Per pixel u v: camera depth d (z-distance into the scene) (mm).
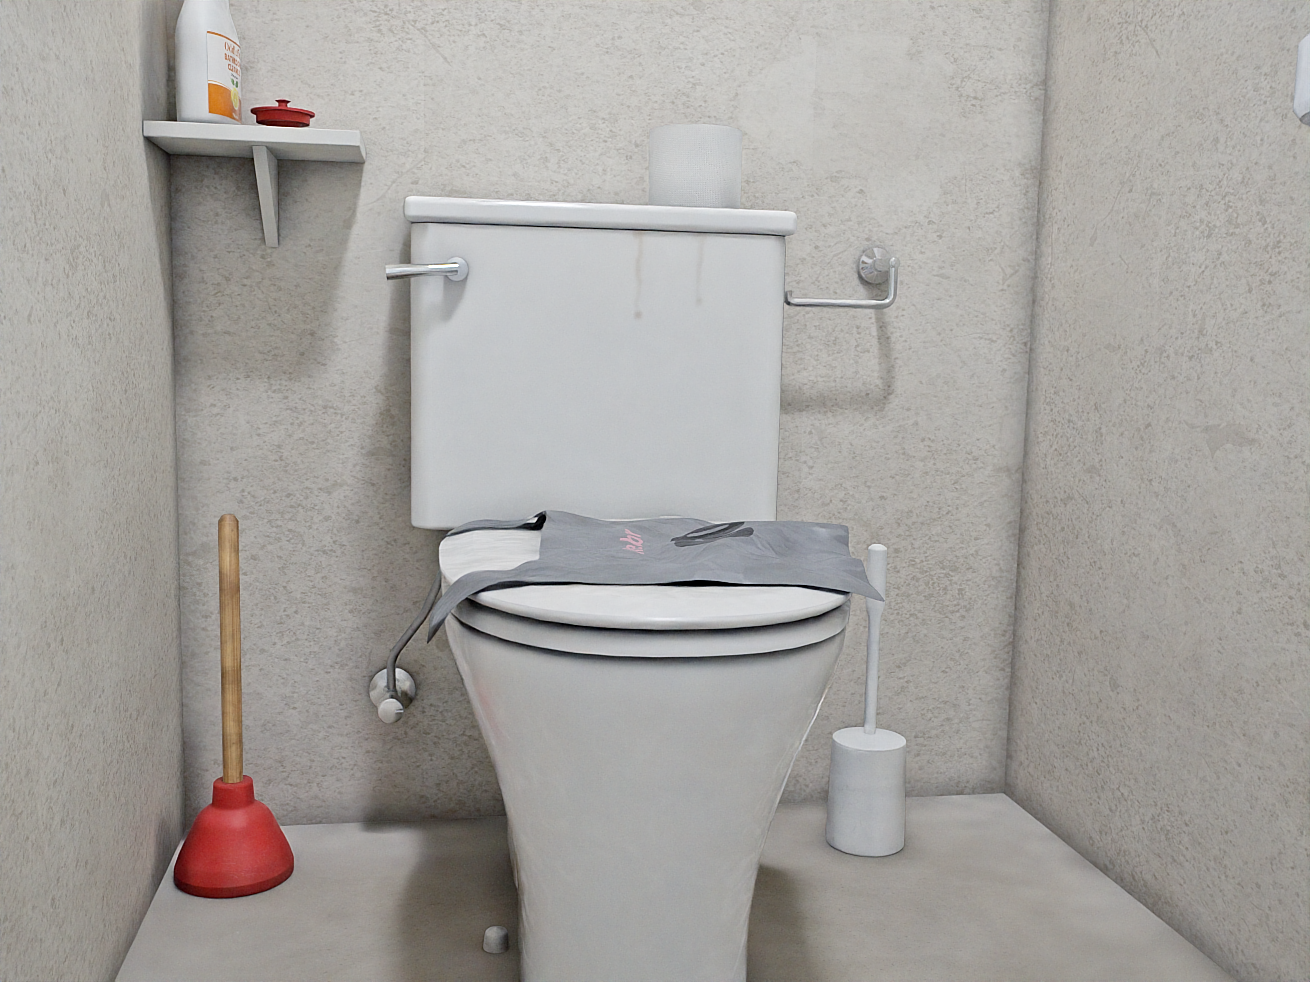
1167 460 1420
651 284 1433
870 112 1664
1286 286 1225
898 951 1345
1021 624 1767
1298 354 1208
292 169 1546
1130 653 1495
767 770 1061
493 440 1424
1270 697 1248
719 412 1465
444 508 1423
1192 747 1374
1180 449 1396
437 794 1675
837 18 1641
